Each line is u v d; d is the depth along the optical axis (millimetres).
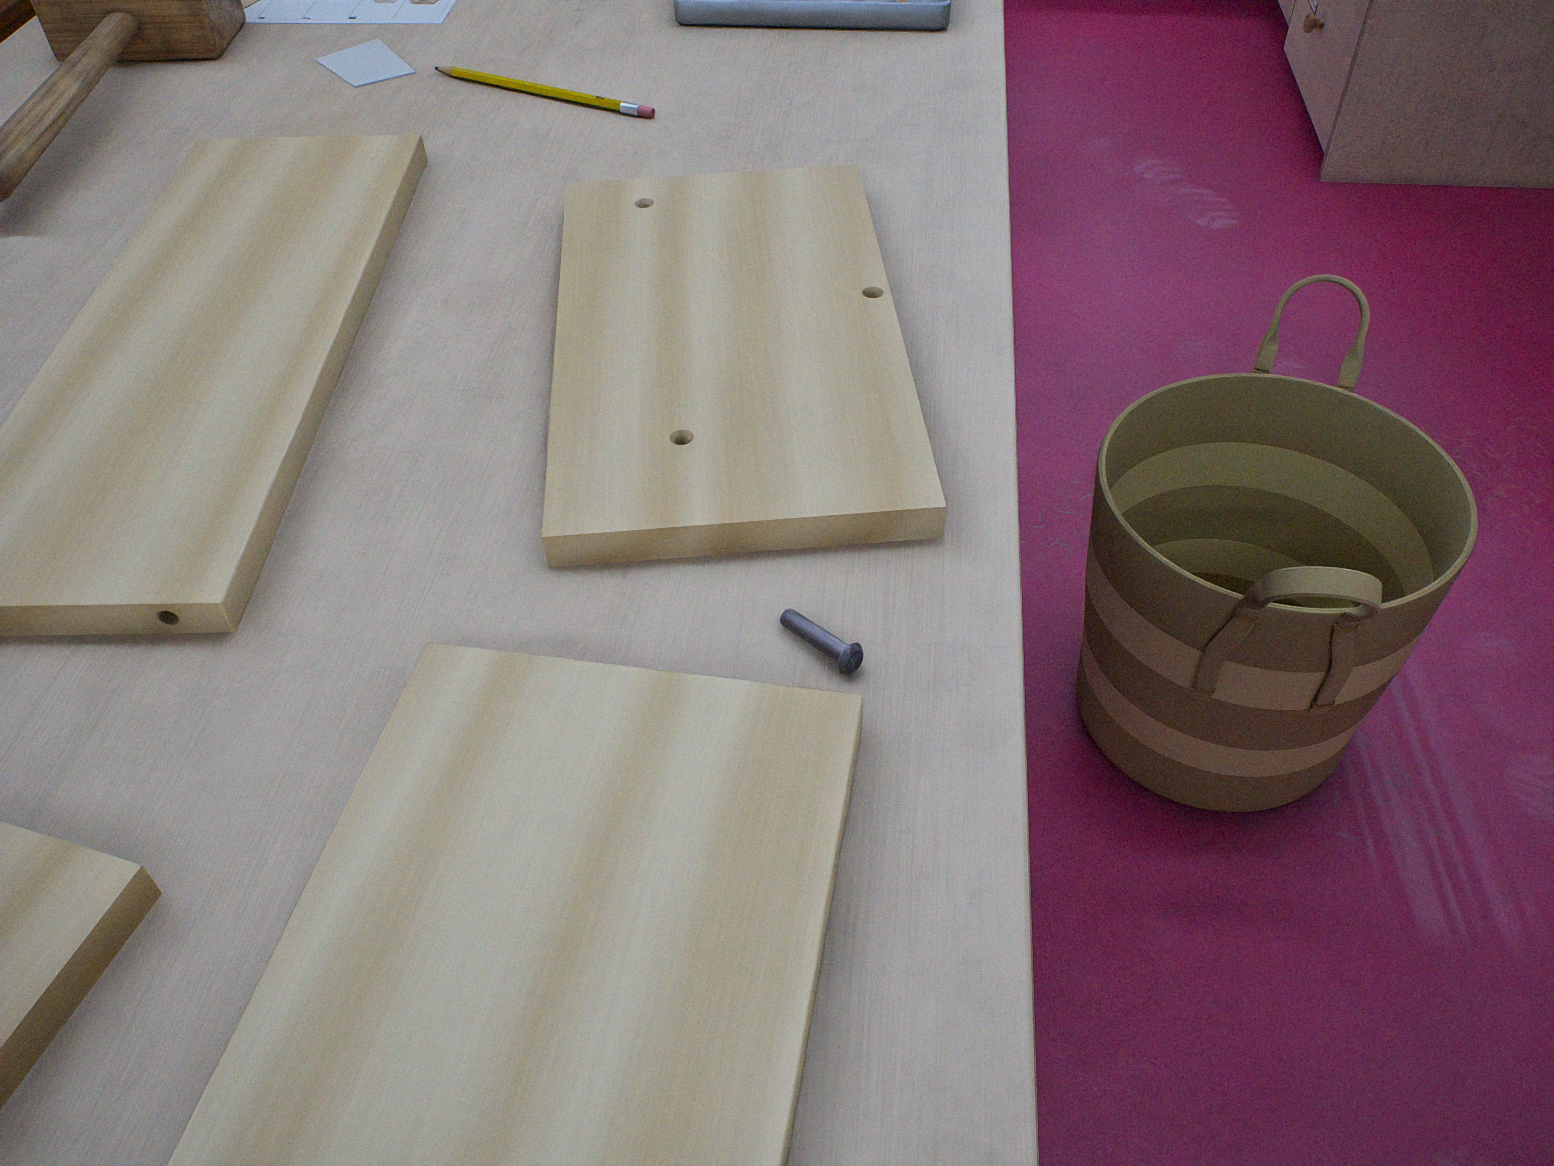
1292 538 1420
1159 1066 1161
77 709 499
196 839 455
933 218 740
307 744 484
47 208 775
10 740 489
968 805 457
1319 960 1229
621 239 698
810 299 653
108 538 540
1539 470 1713
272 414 597
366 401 632
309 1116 367
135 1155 378
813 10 918
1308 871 1297
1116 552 1195
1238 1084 1147
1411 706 1441
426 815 438
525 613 528
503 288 700
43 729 492
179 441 585
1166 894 1283
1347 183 2255
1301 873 1295
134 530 543
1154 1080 1152
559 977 395
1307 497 1383
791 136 815
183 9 891
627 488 554
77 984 410
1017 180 2292
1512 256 2078
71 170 808
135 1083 394
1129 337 1949
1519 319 1955
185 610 515
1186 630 1161
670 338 632
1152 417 1319
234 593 524
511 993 392
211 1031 405
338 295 667
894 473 557
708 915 409
